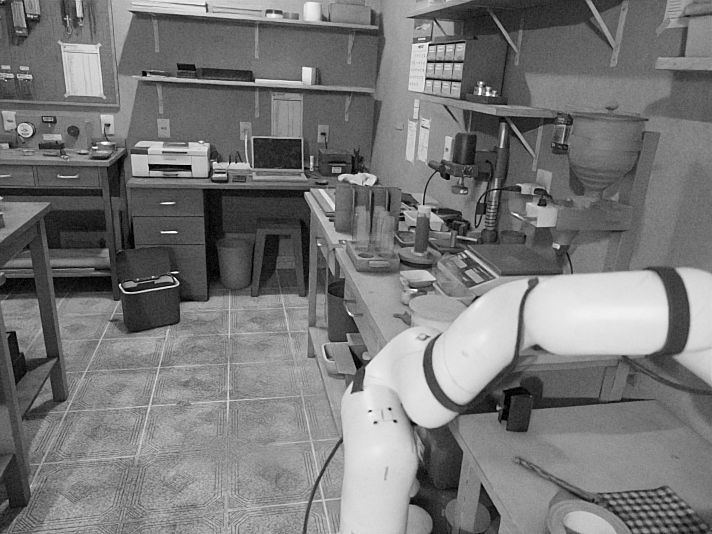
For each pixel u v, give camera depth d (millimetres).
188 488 1954
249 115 3699
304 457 2144
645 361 1321
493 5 1793
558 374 1683
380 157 3700
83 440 2164
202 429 2271
